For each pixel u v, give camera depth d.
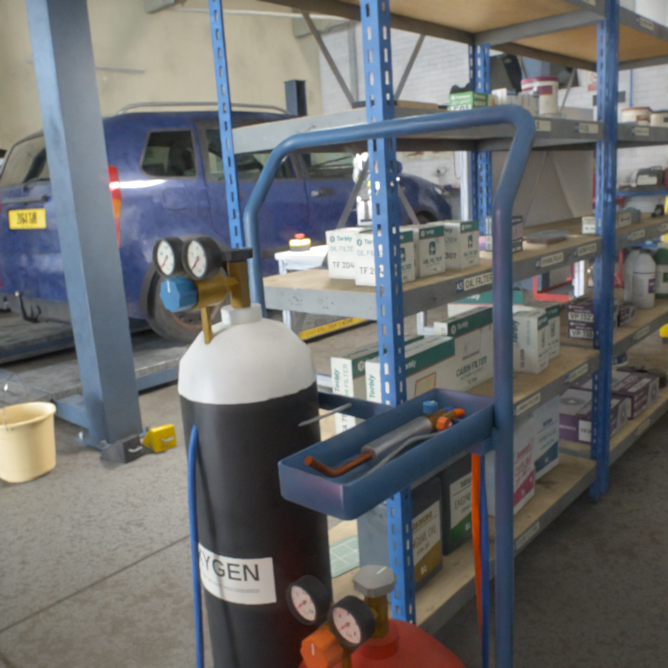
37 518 2.351
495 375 0.807
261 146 1.388
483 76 2.185
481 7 1.844
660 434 2.724
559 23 1.984
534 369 1.910
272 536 0.912
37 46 2.688
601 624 1.608
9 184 4.754
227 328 0.912
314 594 0.768
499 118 0.825
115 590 1.886
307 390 0.915
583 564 1.862
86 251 2.811
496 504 0.845
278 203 4.601
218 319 4.341
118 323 2.958
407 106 1.335
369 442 0.800
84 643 1.663
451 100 1.545
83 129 2.745
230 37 9.498
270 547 0.915
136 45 8.419
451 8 1.836
